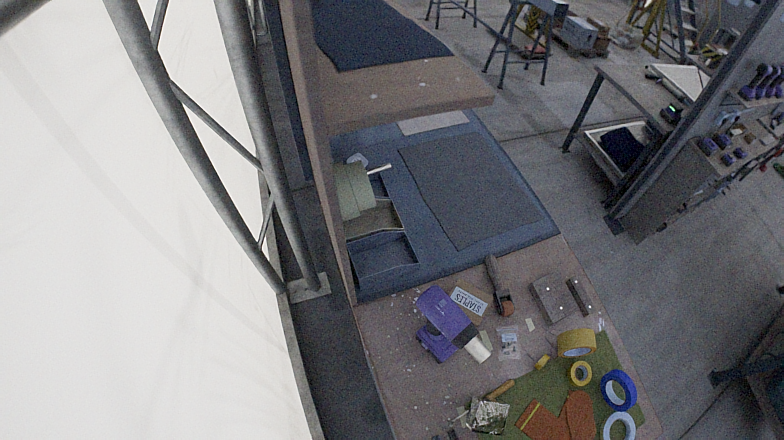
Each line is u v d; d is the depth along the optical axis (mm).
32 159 264
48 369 223
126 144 528
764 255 1910
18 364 186
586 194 2265
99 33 425
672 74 1827
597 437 646
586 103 2091
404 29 515
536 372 766
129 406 336
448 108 406
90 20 391
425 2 4401
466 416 714
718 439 1163
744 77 1012
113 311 382
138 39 514
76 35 354
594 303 871
